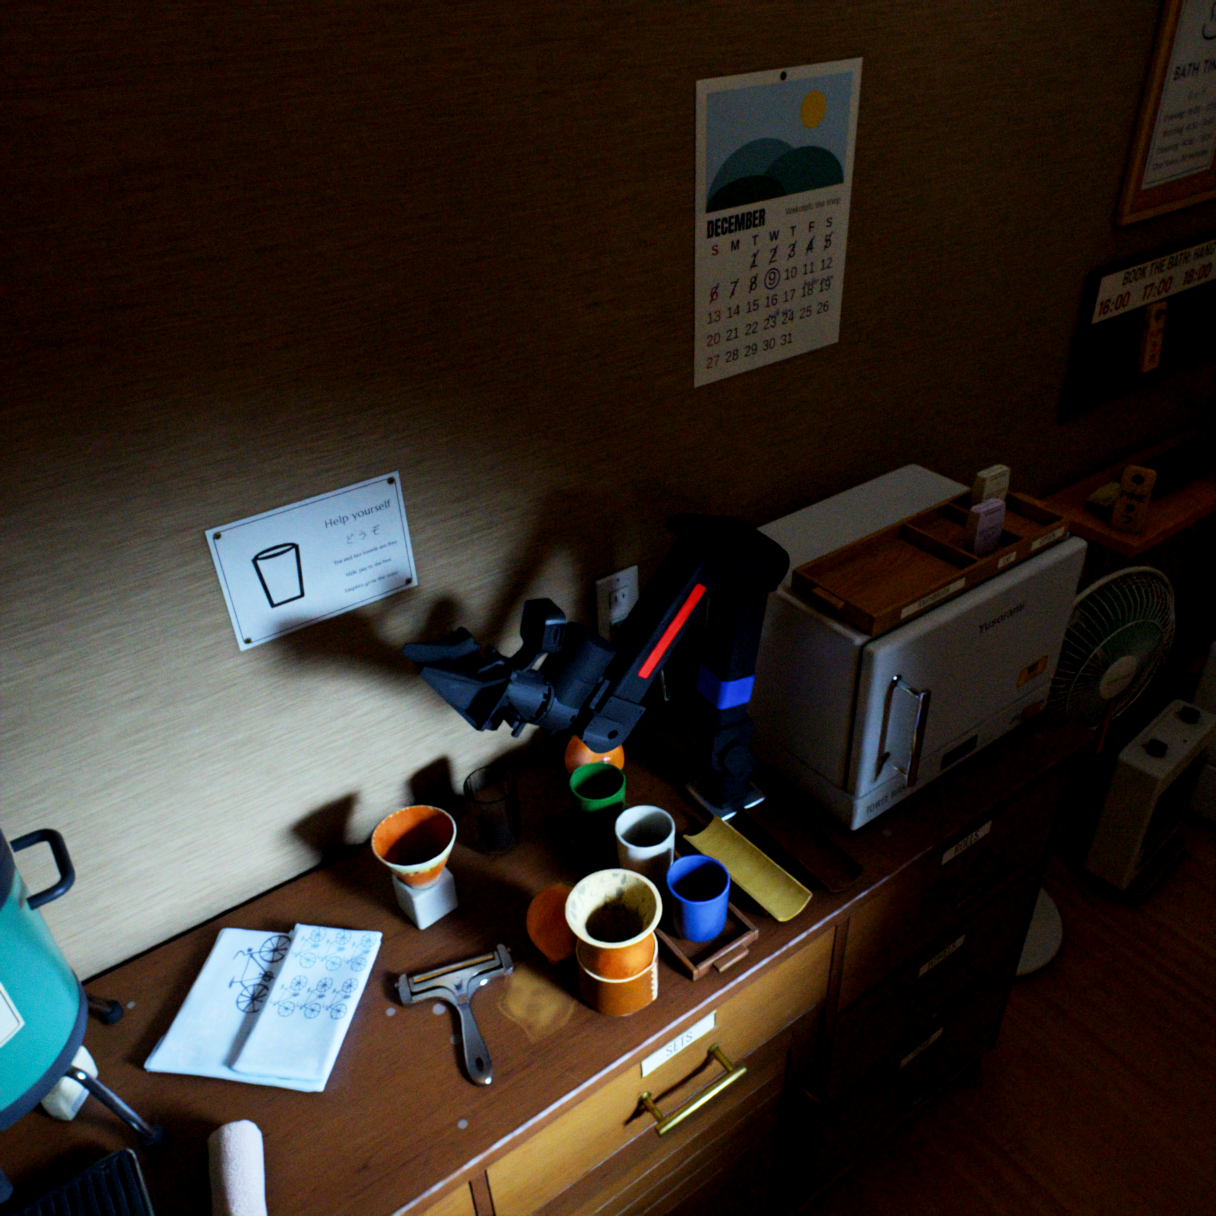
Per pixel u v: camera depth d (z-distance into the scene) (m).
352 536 1.115
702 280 1.244
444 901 1.203
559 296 1.137
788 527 1.362
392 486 1.117
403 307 1.035
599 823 1.266
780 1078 1.373
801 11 1.159
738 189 1.216
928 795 1.350
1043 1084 1.875
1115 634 1.612
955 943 1.507
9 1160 0.990
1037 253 1.620
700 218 1.202
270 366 0.981
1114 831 2.142
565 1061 1.054
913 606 1.168
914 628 1.163
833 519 1.375
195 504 0.998
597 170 1.096
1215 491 1.969
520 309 1.115
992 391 1.716
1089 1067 1.899
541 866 1.274
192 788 1.138
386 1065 1.058
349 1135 0.997
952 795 1.348
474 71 0.972
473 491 1.184
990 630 1.255
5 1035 0.845
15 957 0.846
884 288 1.446
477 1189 1.020
